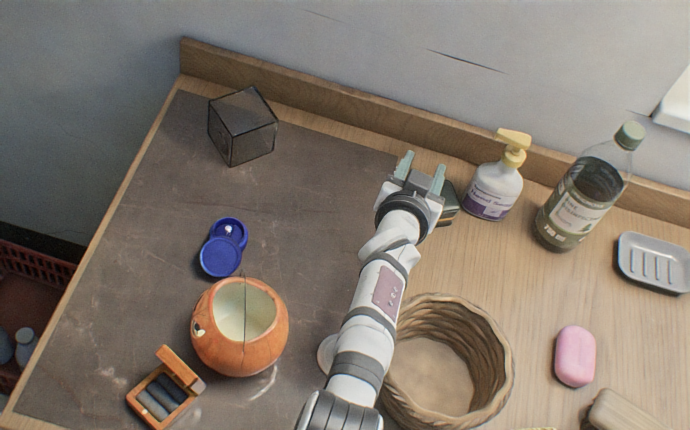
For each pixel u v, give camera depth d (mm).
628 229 1230
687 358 1113
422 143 1239
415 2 1044
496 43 1066
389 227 879
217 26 1167
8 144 1569
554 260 1168
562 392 1045
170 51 1237
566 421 1022
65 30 1256
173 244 1062
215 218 1098
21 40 1298
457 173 1231
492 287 1120
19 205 1768
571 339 1058
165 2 1152
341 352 669
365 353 666
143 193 1100
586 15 997
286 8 1108
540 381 1048
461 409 996
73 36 1263
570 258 1176
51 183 1652
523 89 1121
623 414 988
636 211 1248
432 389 1004
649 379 1081
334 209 1145
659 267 1187
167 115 1187
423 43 1096
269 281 1057
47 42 1289
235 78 1221
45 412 904
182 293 1023
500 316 1095
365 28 1101
